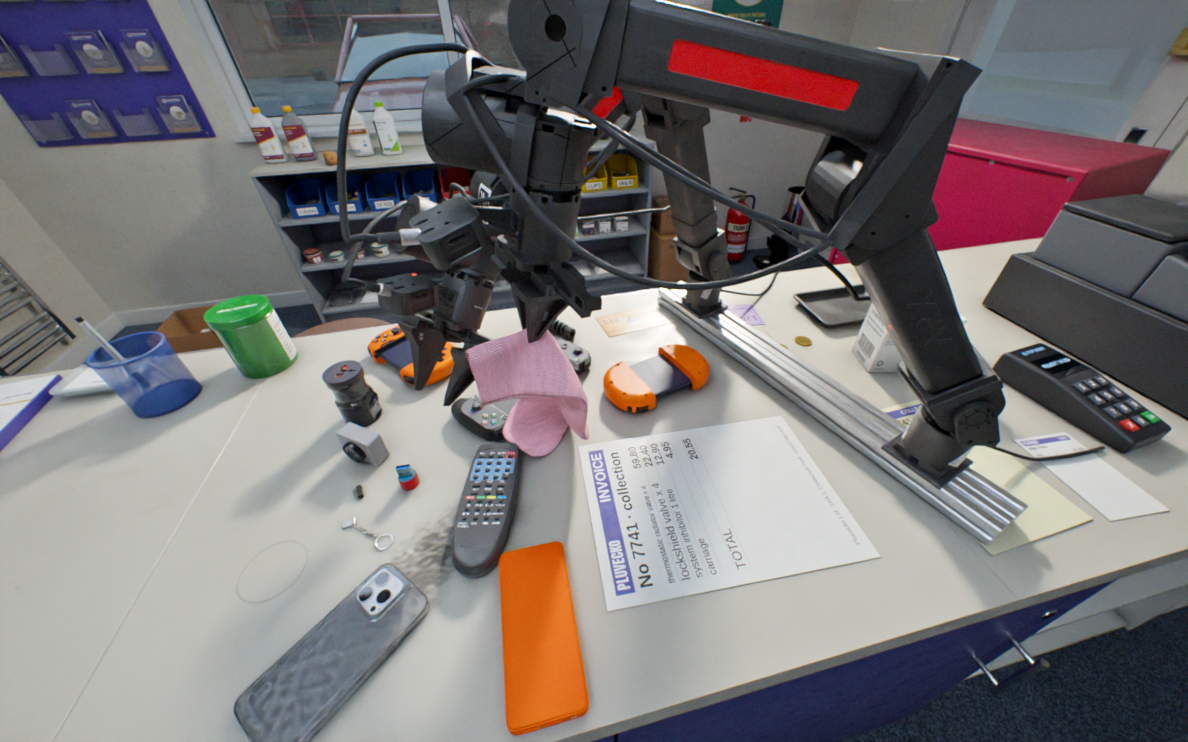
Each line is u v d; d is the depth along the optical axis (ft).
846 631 1.327
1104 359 2.215
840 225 1.010
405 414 2.100
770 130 9.102
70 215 7.284
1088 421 1.907
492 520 1.559
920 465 1.640
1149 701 3.614
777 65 0.886
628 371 2.146
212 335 7.170
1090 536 1.551
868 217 0.993
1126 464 1.791
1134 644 3.939
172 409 2.136
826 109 0.927
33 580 1.499
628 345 2.509
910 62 0.881
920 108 0.871
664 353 2.292
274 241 8.228
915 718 3.556
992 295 2.690
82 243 7.558
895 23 7.446
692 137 1.846
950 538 1.555
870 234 1.034
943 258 3.312
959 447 1.529
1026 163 4.051
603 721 1.169
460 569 1.442
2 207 6.766
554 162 1.018
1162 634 3.997
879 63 0.875
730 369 2.321
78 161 6.893
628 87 0.928
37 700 1.229
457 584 1.461
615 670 1.259
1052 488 1.702
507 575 1.431
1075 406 1.939
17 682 1.264
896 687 2.308
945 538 1.555
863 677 1.929
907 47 7.302
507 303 8.906
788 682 1.648
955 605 1.380
